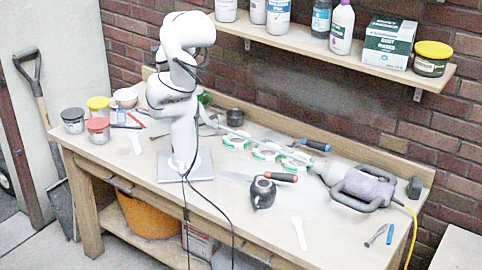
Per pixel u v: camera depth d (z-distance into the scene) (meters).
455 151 1.785
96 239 2.455
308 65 1.965
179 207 1.868
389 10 1.685
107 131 2.028
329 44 1.695
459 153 1.774
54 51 2.374
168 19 1.633
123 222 2.444
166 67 2.054
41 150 2.501
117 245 2.588
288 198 1.796
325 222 1.700
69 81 2.507
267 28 1.803
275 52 2.024
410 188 1.795
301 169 1.902
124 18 2.438
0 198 2.860
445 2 1.576
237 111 2.215
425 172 1.841
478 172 1.766
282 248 1.595
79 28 2.457
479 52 1.583
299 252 1.582
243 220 1.696
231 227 1.666
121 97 2.309
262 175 1.825
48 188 2.491
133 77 2.604
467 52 1.603
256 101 2.207
